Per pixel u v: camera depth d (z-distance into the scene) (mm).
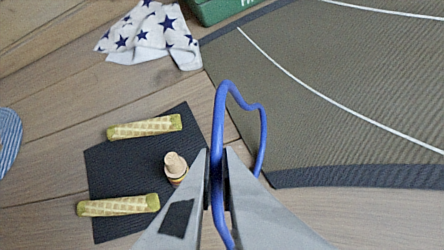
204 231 267
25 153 595
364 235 208
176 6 495
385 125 235
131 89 504
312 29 315
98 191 414
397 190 214
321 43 299
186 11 513
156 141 396
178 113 396
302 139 255
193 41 447
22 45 773
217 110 110
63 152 525
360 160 228
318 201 226
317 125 255
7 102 772
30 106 690
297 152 251
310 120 260
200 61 418
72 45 732
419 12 276
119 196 382
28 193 516
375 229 208
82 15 681
